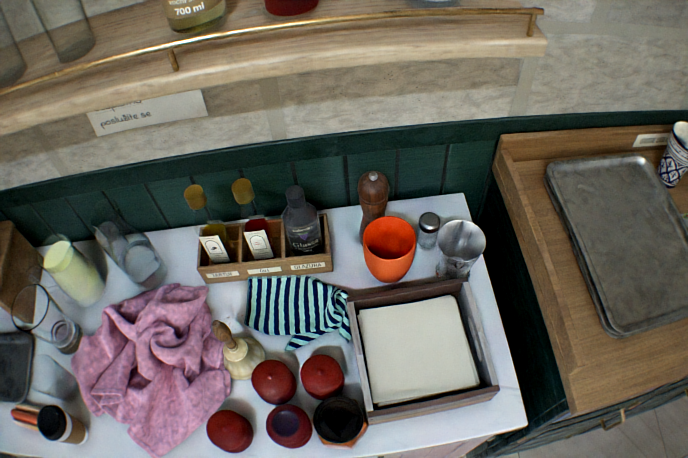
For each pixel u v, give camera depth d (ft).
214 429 2.161
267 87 2.370
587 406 2.097
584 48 2.377
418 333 2.537
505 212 3.016
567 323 2.215
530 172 2.966
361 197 2.616
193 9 1.458
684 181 2.927
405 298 2.667
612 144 2.980
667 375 2.147
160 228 3.180
